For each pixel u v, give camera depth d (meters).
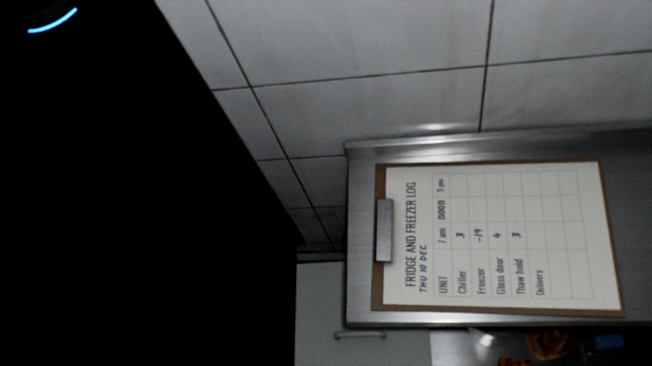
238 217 2.491
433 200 0.820
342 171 0.952
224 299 2.335
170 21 0.637
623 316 0.703
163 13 0.625
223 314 2.307
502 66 0.685
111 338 2.361
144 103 2.892
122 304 2.420
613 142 0.802
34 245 2.646
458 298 0.752
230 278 2.371
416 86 0.728
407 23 0.624
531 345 1.215
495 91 0.731
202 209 2.546
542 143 0.813
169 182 2.647
